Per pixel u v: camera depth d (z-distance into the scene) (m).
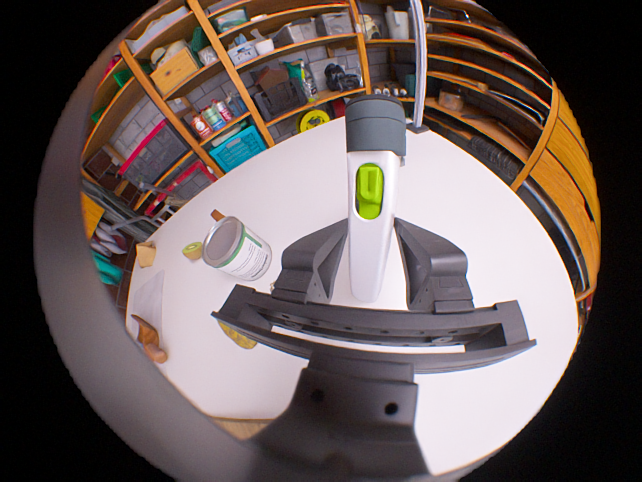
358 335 0.071
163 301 0.325
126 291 0.701
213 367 0.209
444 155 0.301
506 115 0.460
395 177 0.096
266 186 0.408
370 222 0.112
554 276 0.092
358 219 0.117
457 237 0.211
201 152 0.806
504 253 0.166
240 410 0.160
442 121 0.717
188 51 0.326
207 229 0.401
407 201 0.271
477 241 0.195
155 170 0.726
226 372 0.201
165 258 0.415
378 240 0.114
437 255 0.059
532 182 0.371
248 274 0.252
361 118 0.083
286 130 1.389
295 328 0.082
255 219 0.357
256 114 0.786
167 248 0.438
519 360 0.077
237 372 0.199
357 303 0.215
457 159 0.285
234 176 0.502
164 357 0.213
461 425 0.068
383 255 0.119
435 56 0.423
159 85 0.378
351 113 0.086
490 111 0.567
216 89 0.828
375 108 0.076
